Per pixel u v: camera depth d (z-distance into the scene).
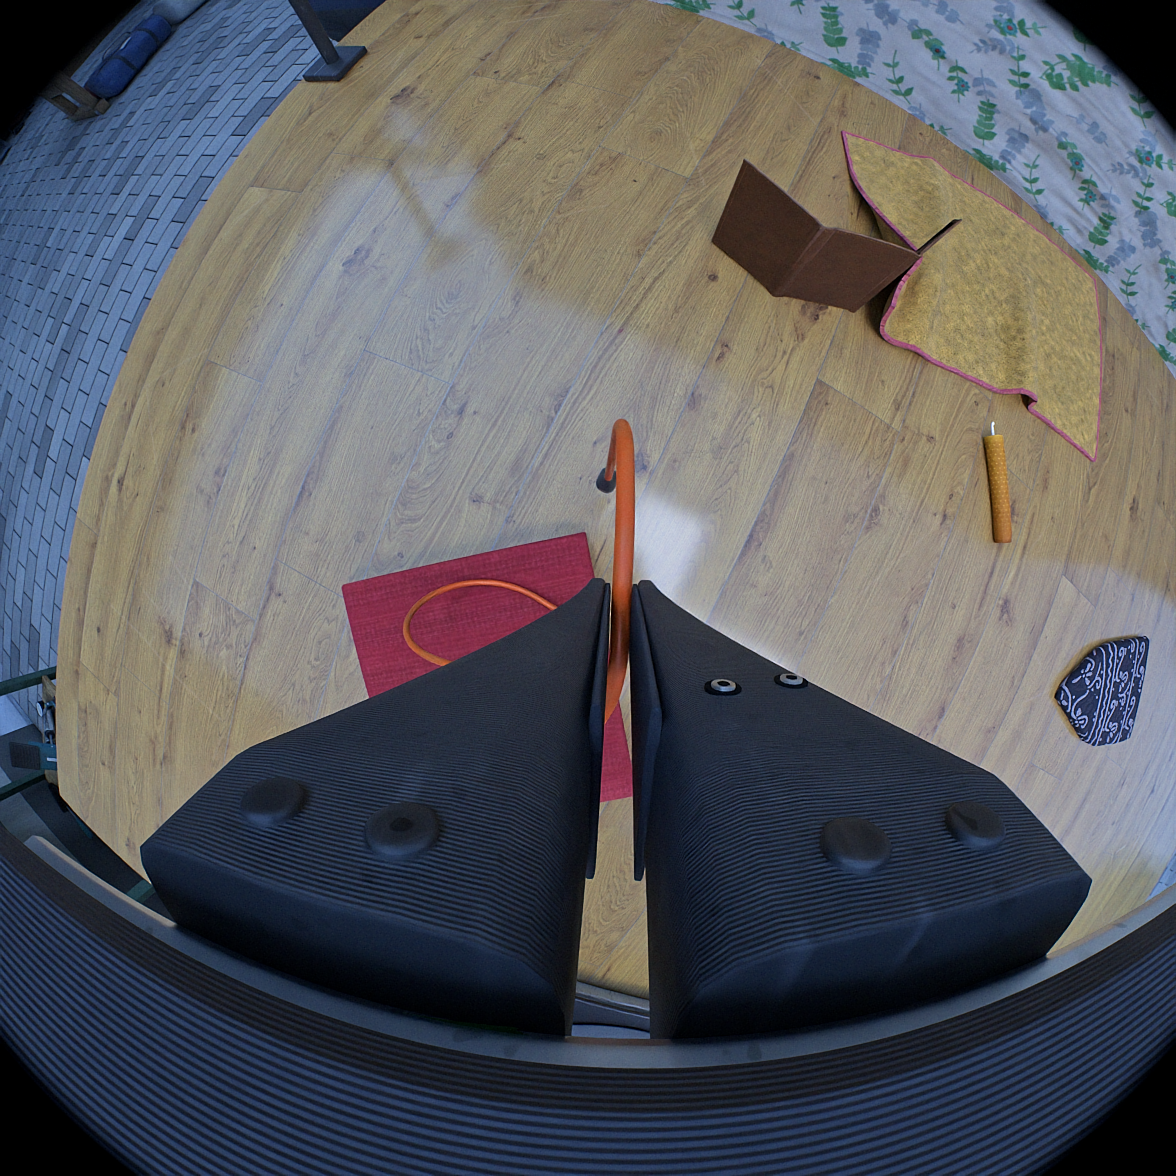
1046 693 0.377
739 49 0.309
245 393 0.355
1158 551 0.358
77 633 0.382
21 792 0.935
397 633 0.346
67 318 1.038
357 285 0.346
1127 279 0.287
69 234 0.989
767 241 0.291
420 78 0.317
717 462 0.359
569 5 0.302
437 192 0.336
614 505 0.364
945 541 0.363
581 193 0.336
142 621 0.378
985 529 0.361
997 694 0.377
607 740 0.355
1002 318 0.333
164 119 0.939
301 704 0.383
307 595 0.373
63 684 0.389
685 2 0.289
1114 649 0.355
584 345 0.351
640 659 0.064
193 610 0.376
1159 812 0.399
